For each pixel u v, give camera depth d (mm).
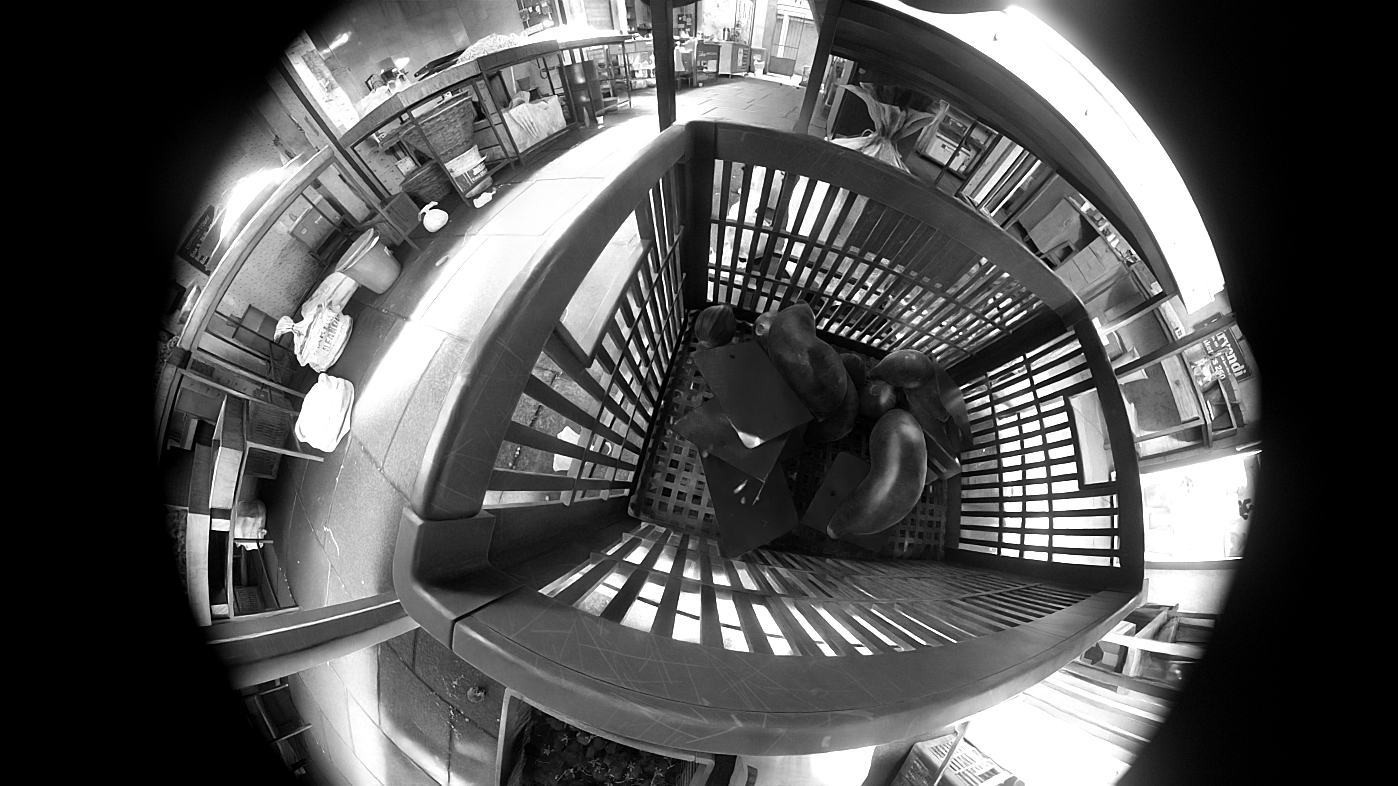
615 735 200
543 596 69
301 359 475
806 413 273
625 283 150
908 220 173
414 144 592
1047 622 52
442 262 870
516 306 70
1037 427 700
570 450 138
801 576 182
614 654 53
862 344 372
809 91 208
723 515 214
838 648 76
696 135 153
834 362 226
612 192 96
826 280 281
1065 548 114
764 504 240
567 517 151
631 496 320
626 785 180
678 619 303
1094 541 489
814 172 163
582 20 1128
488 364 64
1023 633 53
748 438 234
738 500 228
